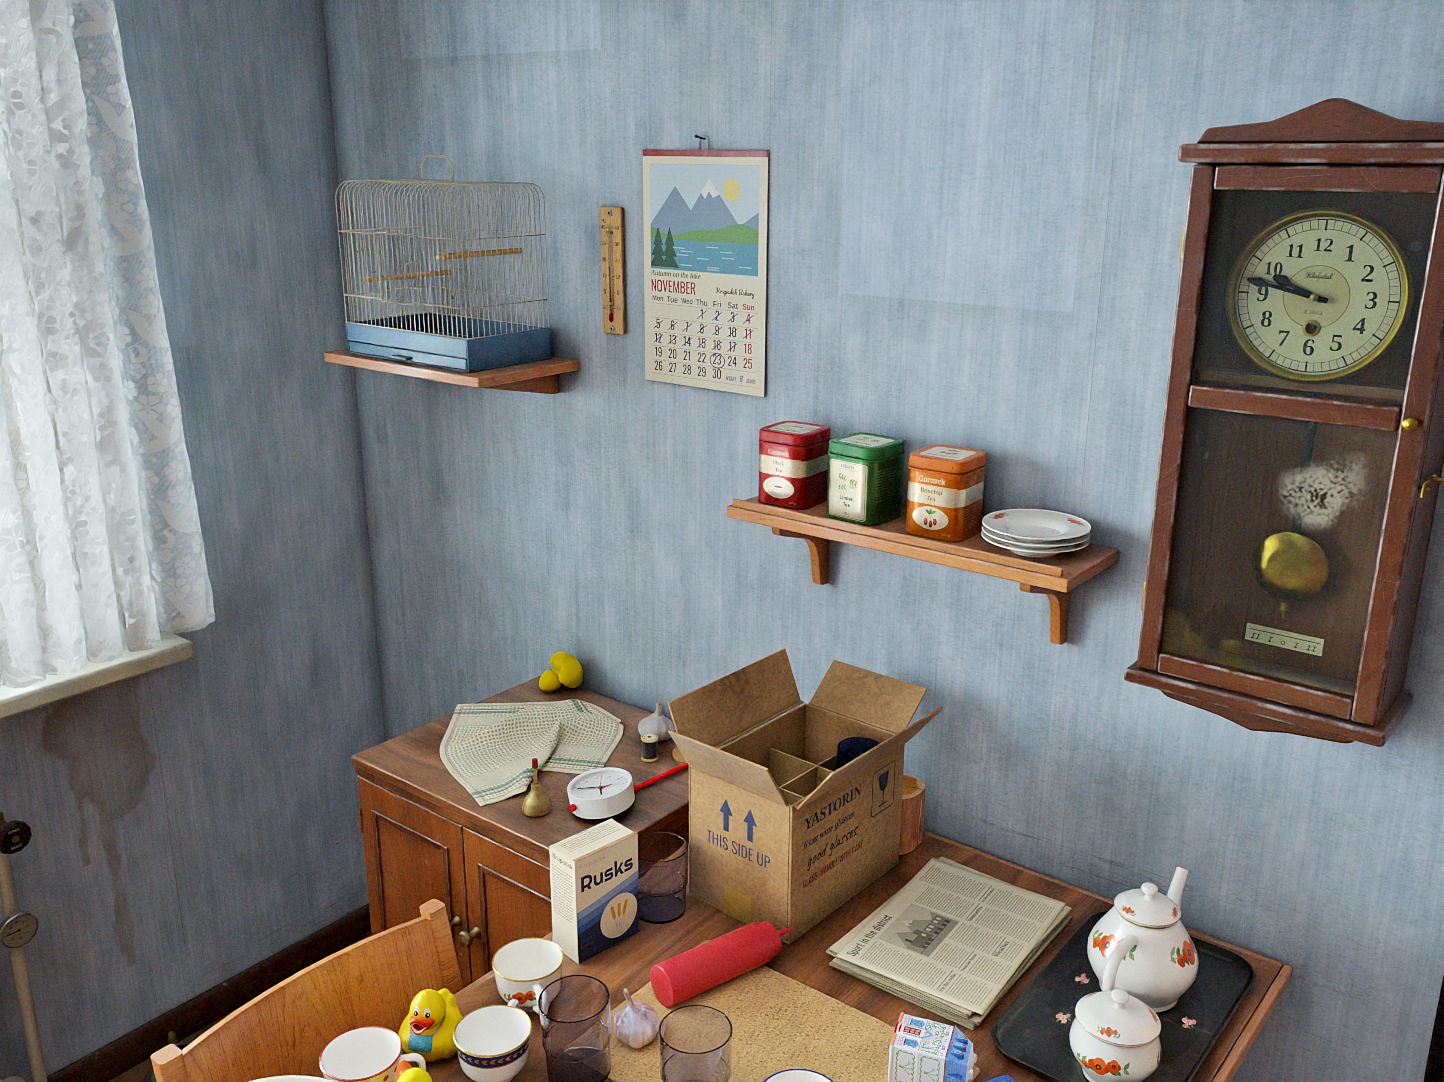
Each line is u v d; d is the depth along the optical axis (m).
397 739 2.211
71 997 2.451
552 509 2.396
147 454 2.133
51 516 2.043
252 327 2.479
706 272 2.031
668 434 2.169
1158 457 1.647
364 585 2.804
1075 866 1.866
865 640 2.009
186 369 2.390
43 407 1.959
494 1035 1.491
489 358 2.155
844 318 1.895
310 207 2.529
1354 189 1.315
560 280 2.244
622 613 2.342
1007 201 1.695
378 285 2.344
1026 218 1.684
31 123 1.872
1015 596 1.824
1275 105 1.469
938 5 1.692
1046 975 1.626
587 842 1.660
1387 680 1.429
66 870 2.394
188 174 2.325
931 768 1.987
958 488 1.709
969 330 1.772
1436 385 1.321
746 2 1.876
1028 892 1.782
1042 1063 1.480
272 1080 1.340
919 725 1.753
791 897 1.678
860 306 1.873
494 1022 1.488
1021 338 1.727
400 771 2.098
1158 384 1.626
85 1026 2.486
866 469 1.782
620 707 2.336
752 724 1.857
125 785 2.453
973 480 1.729
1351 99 1.420
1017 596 1.822
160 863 2.544
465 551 2.589
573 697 2.378
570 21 2.093
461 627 2.656
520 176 2.246
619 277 2.142
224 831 2.645
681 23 1.956
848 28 1.782
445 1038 1.471
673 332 2.102
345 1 2.427
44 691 2.145
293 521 2.633
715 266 2.017
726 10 1.900
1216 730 1.684
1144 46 1.543
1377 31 1.391
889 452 1.795
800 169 1.883
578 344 2.253
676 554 2.222
